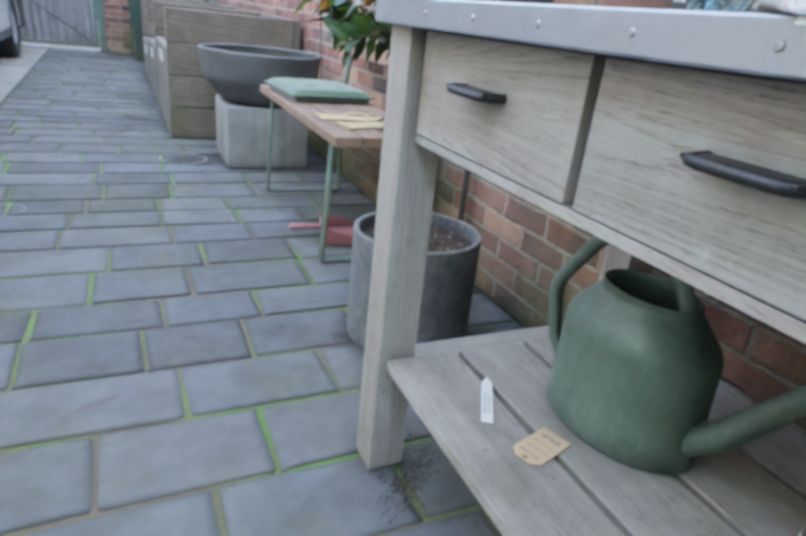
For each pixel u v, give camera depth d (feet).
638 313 2.695
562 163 1.971
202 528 3.202
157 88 14.295
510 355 3.624
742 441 2.500
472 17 2.142
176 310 5.330
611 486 2.666
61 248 6.334
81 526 3.142
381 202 3.215
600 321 2.796
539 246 5.440
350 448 3.884
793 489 2.813
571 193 1.988
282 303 5.651
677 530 2.470
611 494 2.620
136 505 3.324
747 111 1.386
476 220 6.398
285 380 4.509
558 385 3.080
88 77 17.351
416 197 3.098
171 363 4.575
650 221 1.658
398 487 3.622
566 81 1.930
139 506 3.319
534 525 2.410
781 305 1.344
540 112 2.058
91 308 5.215
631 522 2.482
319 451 3.830
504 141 2.262
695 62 1.338
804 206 1.285
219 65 9.275
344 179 10.036
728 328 3.780
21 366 4.367
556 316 3.362
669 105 1.578
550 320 3.386
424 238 3.218
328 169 6.298
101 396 4.129
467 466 2.682
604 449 2.842
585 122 1.898
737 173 1.294
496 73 2.283
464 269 4.739
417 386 3.215
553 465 2.751
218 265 6.298
